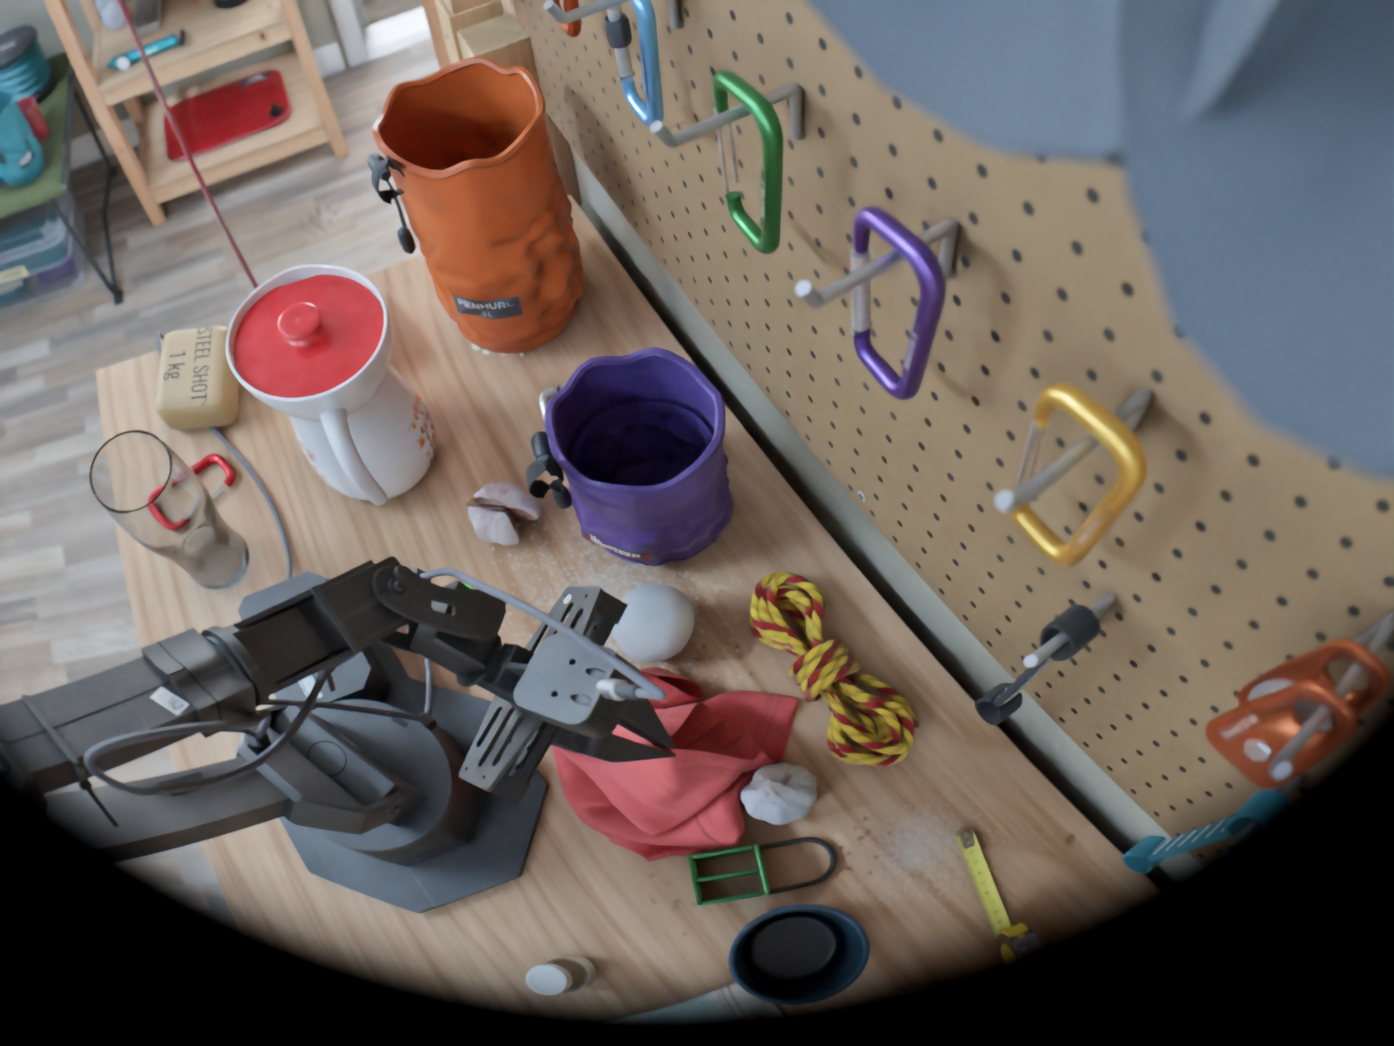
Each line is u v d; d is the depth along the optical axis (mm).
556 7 497
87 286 2054
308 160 2470
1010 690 340
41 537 1386
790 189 485
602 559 635
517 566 631
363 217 2266
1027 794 408
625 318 852
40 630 1184
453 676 543
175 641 300
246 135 2357
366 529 659
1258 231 111
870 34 177
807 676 507
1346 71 105
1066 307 304
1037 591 367
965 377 381
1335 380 92
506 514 642
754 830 422
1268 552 222
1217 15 111
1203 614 255
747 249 568
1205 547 252
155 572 599
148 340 1907
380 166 675
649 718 415
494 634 399
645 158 692
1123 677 310
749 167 524
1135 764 307
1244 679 233
